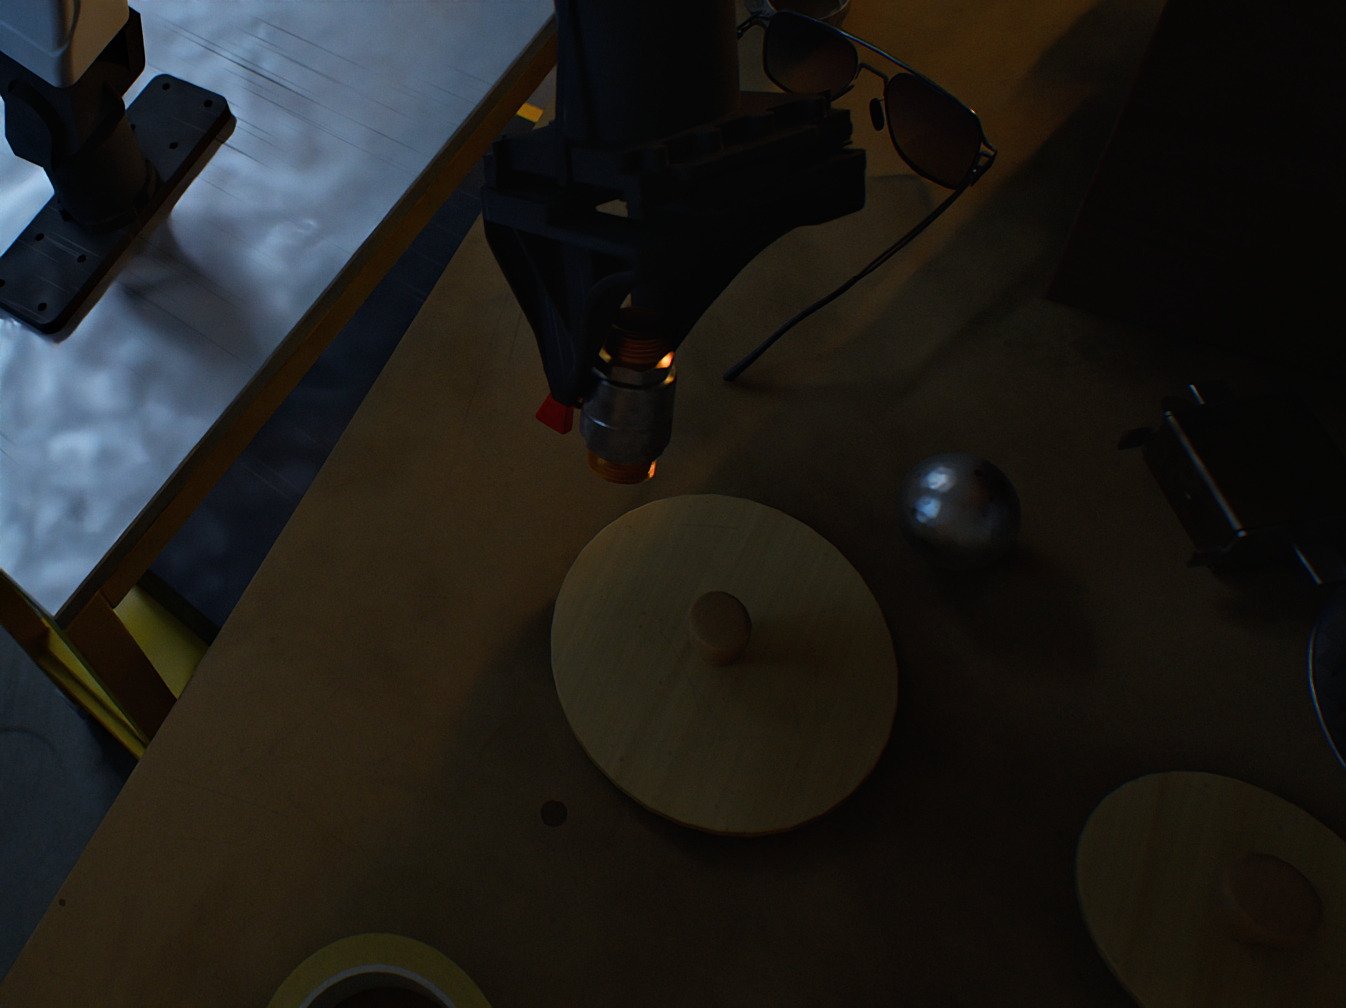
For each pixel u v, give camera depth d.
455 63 0.816
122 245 0.790
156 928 0.495
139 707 0.764
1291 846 0.417
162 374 0.731
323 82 0.836
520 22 0.823
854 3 0.675
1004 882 0.439
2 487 0.713
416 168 0.774
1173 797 0.431
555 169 0.408
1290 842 0.418
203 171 0.817
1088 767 0.452
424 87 0.811
